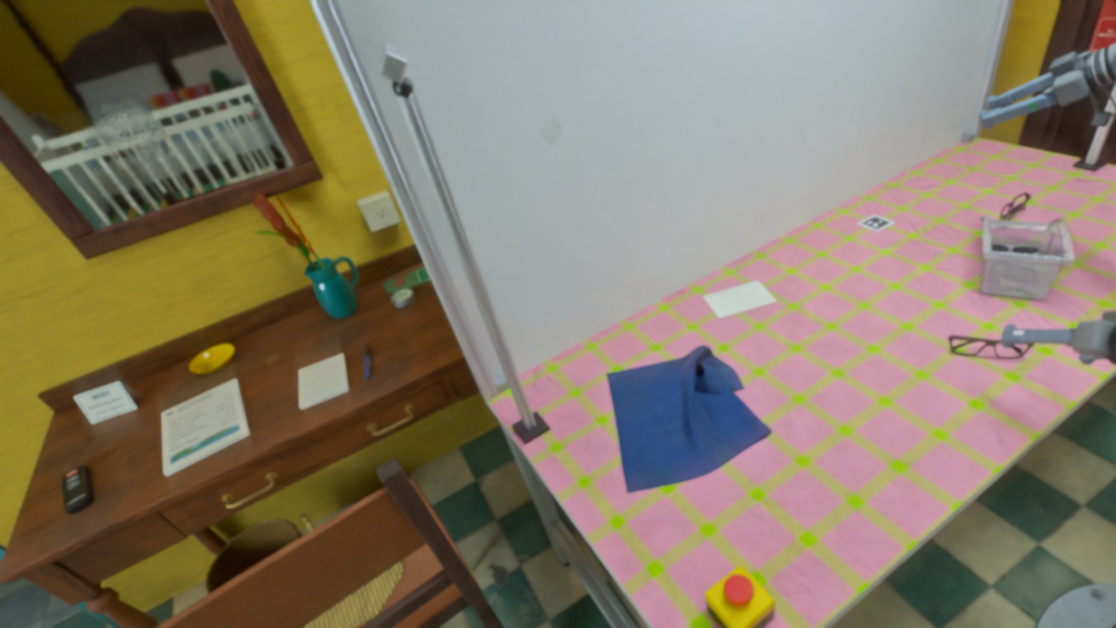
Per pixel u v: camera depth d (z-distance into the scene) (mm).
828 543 872
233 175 1347
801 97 1369
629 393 1193
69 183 1205
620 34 1043
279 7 1251
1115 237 1336
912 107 1626
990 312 1208
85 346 1377
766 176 1434
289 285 1550
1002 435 970
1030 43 2051
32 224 1218
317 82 1355
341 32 791
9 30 1056
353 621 1171
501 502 1910
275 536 1699
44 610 1878
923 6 1450
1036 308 1195
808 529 895
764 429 1044
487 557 1758
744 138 1332
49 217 1205
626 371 1247
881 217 1569
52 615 1858
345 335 1452
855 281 1365
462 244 878
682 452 1050
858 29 1364
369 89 840
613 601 1357
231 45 1219
